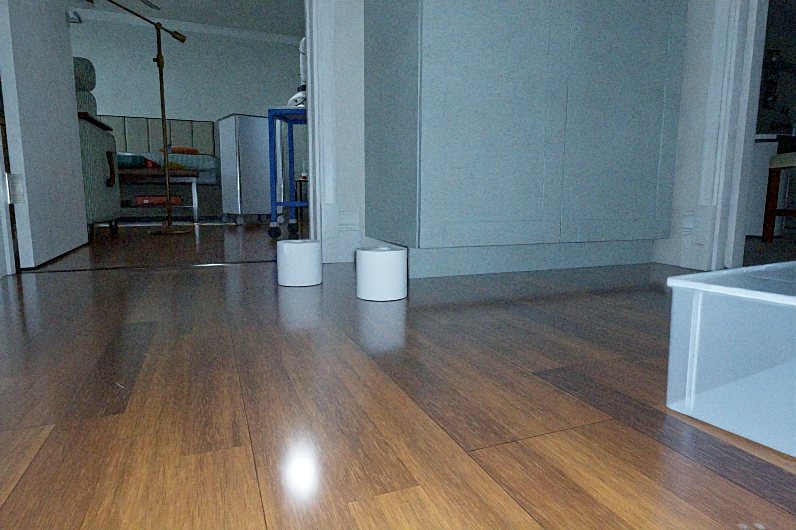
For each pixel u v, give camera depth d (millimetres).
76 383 582
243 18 5929
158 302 1029
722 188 1480
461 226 1315
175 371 624
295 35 6544
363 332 808
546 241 1432
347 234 1673
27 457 417
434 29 1213
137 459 415
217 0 5388
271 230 2610
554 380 599
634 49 1477
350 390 565
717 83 1468
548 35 1353
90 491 370
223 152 3998
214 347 724
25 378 598
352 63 1621
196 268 1518
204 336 781
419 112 1241
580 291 1172
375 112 1548
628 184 1538
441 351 710
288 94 6713
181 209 4463
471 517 342
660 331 822
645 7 1473
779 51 3618
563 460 417
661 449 436
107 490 371
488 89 1302
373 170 1593
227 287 1203
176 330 815
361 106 1652
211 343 744
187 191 4463
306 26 1596
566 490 374
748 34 1434
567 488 376
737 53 1427
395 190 1417
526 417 498
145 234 2858
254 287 1204
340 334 796
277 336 783
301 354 694
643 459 419
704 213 1513
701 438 456
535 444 443
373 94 1558
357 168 1674
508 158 1354
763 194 2719
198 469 400
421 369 635
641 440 452
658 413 509
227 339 765
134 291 1147
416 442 446
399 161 1377
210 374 614
